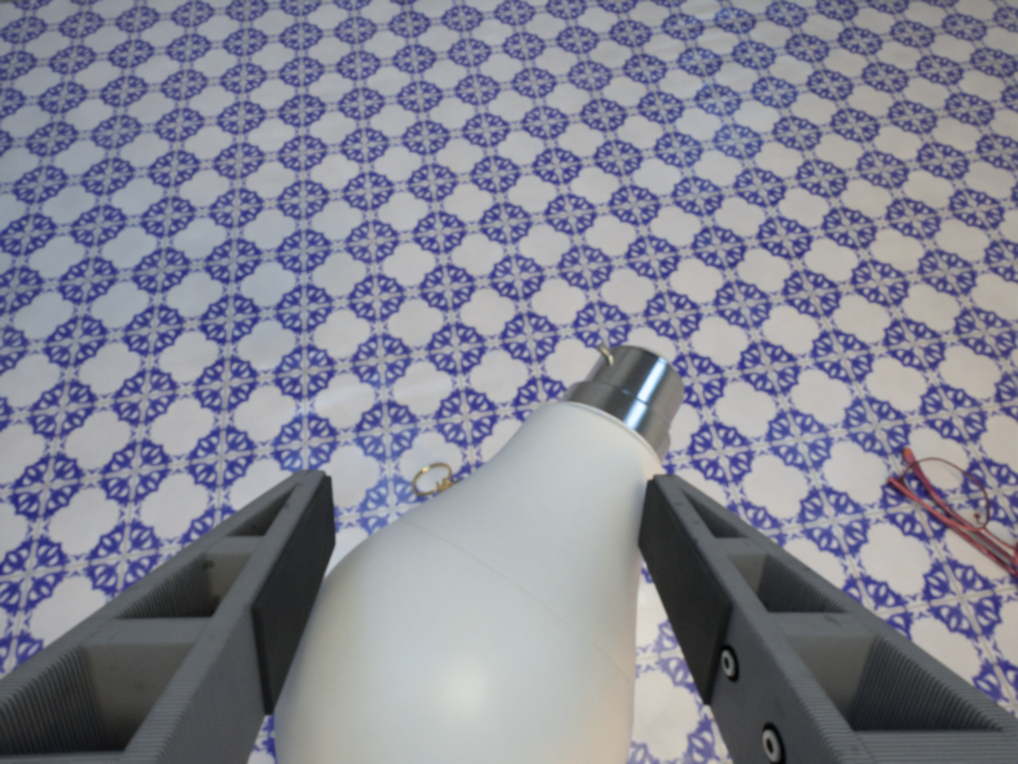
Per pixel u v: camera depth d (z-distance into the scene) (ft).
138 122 1.814
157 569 0.213
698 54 1.949
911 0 2.071
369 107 1.842
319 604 0.280
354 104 1.848
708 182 1.690
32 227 1.625
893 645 0.194
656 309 1.493
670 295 1.512
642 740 1.068
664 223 1.622
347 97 1.863
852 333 1.457
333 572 0.299
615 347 0.416
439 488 1.163
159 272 1.554
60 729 0.174
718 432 1.339
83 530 1.247
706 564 0.237
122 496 1.280
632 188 1.681
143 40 1.995
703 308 1.493
